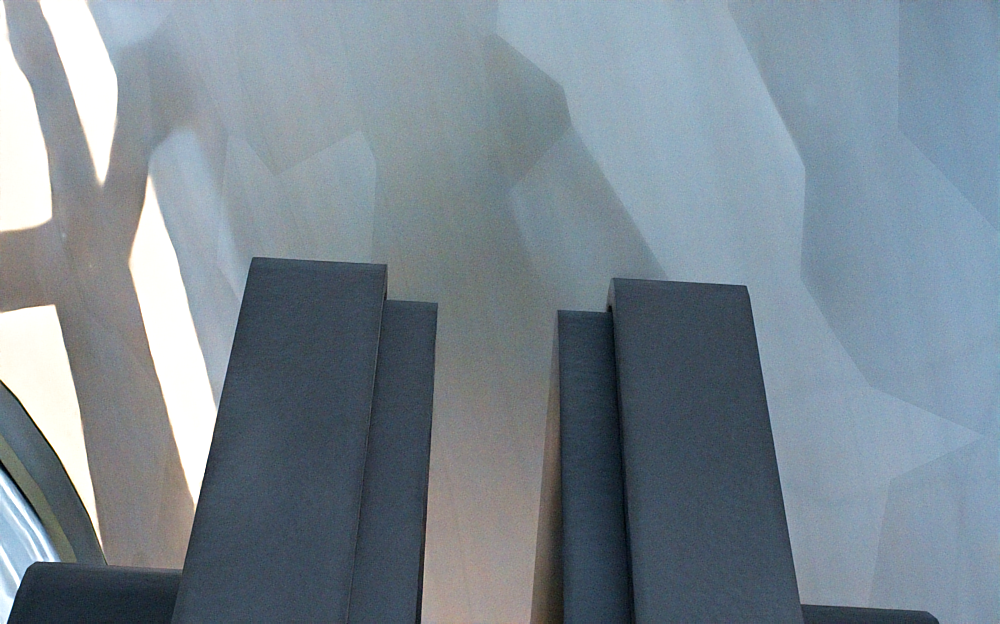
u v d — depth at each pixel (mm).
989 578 116
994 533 115
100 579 86
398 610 74
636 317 88
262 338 85
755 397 84
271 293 88
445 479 161
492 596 159
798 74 119
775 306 125
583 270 140
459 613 163
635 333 87
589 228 139
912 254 115
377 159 157
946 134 111
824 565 127
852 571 125
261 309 87
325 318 87
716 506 77
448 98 148
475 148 147
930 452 117
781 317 125
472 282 152
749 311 89
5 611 135
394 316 90
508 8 139
